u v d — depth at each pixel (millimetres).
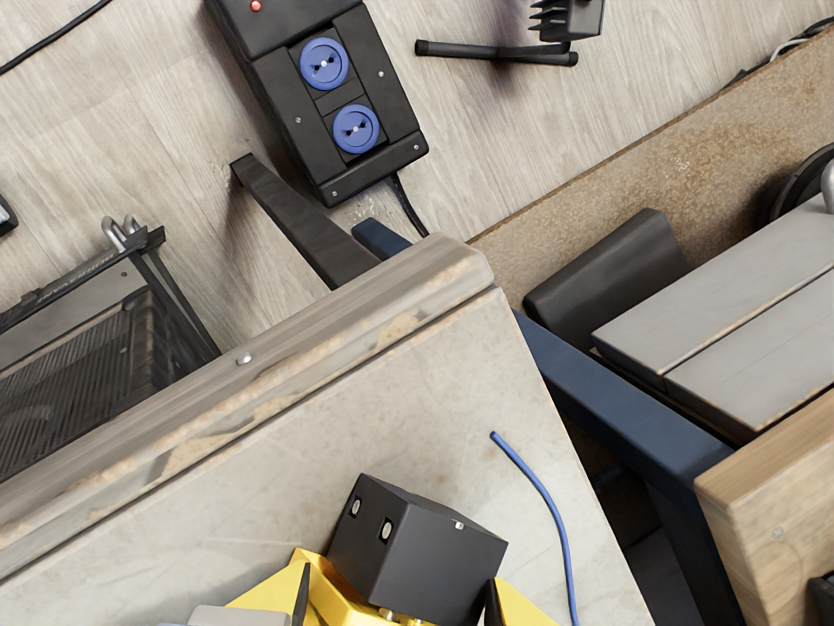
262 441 291
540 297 963
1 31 914
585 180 973
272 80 891
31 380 759
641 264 985
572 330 982
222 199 1042
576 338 987
